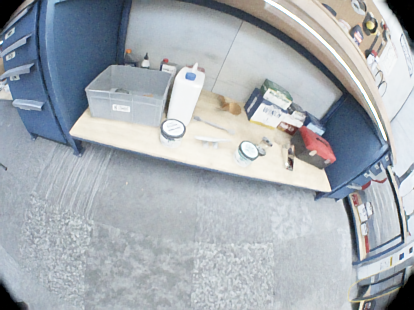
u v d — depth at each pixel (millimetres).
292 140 1051
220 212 781
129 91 810
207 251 636
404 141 614
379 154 524
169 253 580
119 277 433
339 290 553
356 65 196
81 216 517
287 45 740
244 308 475
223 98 1037
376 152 554
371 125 607
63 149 645
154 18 651
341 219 1082
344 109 915
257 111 937
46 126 463
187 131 766
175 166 858
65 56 337
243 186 930
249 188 936
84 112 617
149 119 674
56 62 301
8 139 413
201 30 739
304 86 976
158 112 644
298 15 194
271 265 662
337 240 899
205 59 915
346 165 863
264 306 491
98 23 415
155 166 816
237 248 684
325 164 968
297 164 939
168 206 713
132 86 798
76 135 543
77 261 386
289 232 826
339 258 780
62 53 308
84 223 506
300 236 829
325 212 1052
